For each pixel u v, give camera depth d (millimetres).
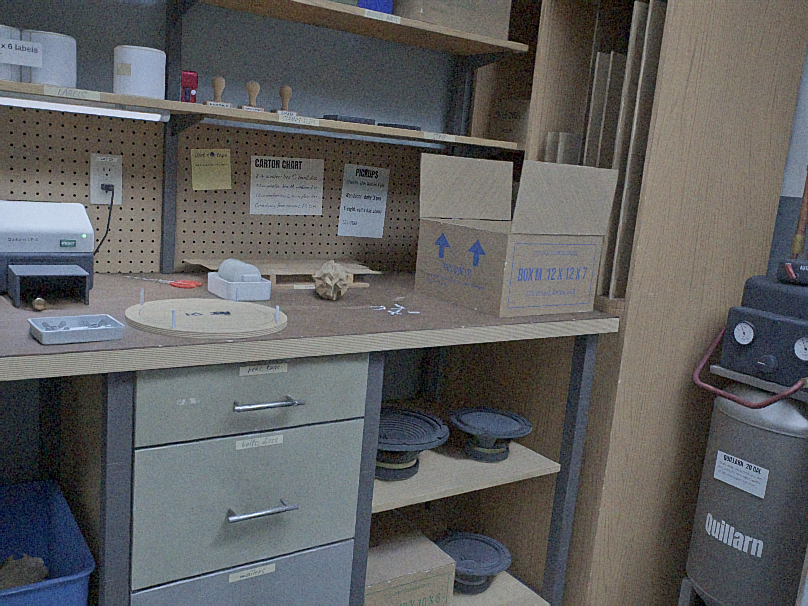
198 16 1807
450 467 1797
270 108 1955
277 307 1347
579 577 1970
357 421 1448
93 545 1482
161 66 1574
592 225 1762
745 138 1938
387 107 2151
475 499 2315
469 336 1538
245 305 1480
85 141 1682
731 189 1948
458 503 2386
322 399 1393
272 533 1389
